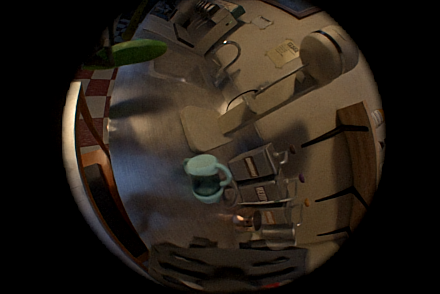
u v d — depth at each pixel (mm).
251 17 455
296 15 255
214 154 373
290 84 239
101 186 295
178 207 196
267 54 475
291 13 269
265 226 401
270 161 299
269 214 307
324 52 89
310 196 408
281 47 413
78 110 93
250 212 267
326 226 300
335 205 295
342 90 266
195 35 604
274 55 452
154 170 195
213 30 513
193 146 278
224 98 667
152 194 168
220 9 357
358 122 167
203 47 647
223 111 572
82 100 114
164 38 410
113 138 142
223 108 589
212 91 575
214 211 262
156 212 154
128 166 152
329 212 312
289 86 242
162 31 400
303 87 218
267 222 311
